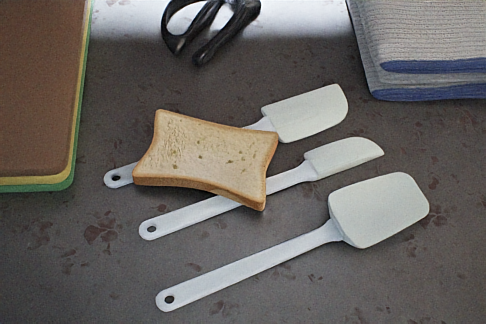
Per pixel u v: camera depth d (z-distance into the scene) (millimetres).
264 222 511
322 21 658
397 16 598
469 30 593
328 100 583
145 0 661
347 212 504
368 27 617
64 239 490
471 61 568
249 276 477
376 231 495
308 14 663
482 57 571
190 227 504
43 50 557
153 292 469
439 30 591
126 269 478
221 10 658
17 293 460
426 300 478
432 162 557
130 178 520
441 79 588
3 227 492
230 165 515
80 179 524
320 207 522
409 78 584
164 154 519
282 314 465
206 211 505
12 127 504
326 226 501
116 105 573
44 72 541
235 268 477
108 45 618
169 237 497
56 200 510
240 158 520
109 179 518
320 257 495
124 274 476
